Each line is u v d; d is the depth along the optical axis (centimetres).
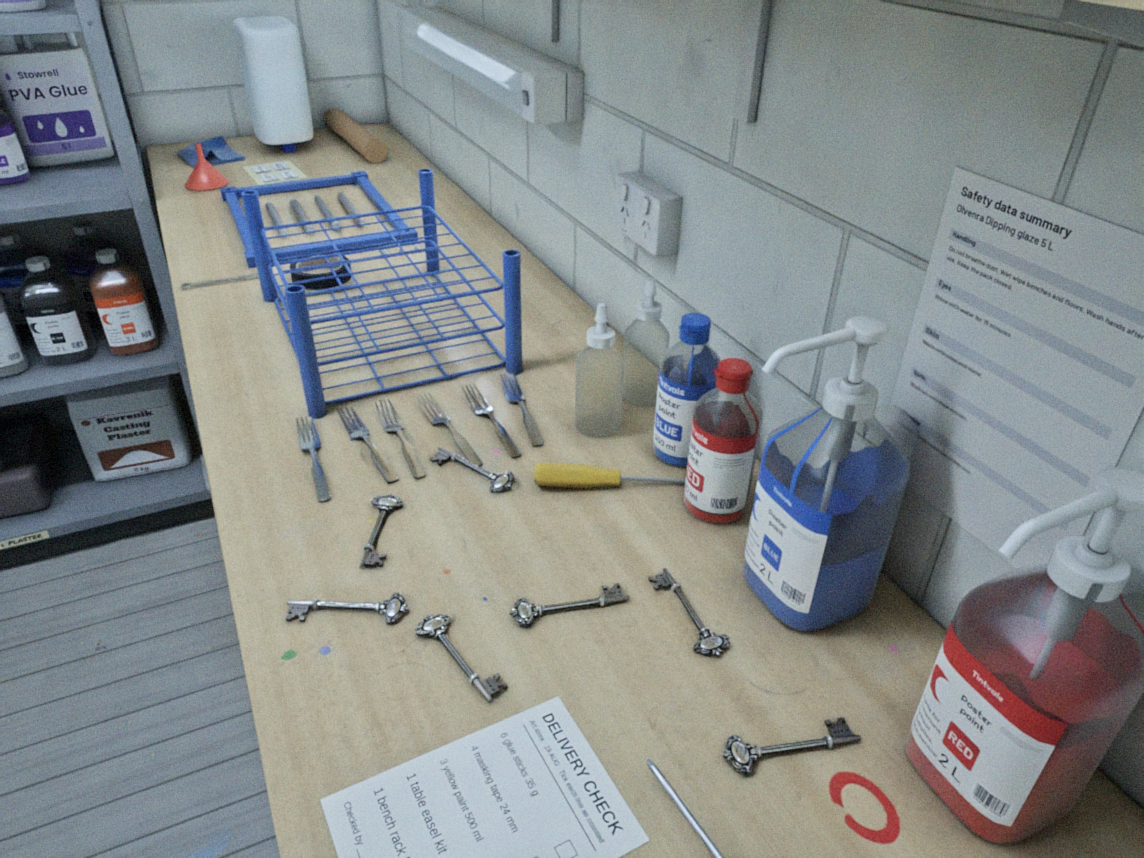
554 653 77.7
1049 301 63.4
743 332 101.0
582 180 131.2
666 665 76.7
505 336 116.9
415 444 105.0
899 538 84.5
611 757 68.8
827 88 79.3
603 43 115.5
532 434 106.1
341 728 70.7
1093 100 57.1
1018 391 67.7
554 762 68.3
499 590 84.3
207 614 197.6
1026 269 64.5
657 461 102.8
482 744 69.5
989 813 61.5
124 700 177.3
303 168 196.7
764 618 81.7
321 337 127.9
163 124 210.0
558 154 137.1
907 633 80.3
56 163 188.3
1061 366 63.7
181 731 171.2
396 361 122.2
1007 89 62.7
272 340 126.9
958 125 67.2
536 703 73.1
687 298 110.9
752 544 82.1
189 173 192.4
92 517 207.7
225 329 129.6
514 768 67.8
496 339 128.2
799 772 67.9
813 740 69.5
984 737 59.7
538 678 75.3
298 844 62.4
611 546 89.9
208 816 156.2
